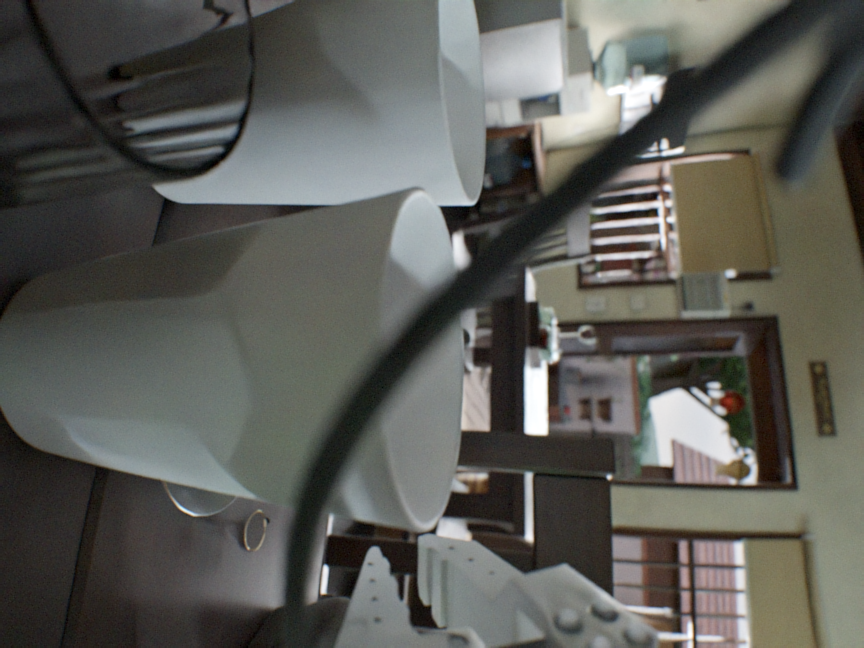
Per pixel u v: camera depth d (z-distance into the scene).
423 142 0.176
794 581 2.904
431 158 0.179
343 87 0.177
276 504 0.317
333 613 0.278
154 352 0.132
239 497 0.284
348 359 0.110
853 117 3.655
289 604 0.055
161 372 0.131
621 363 9.094
